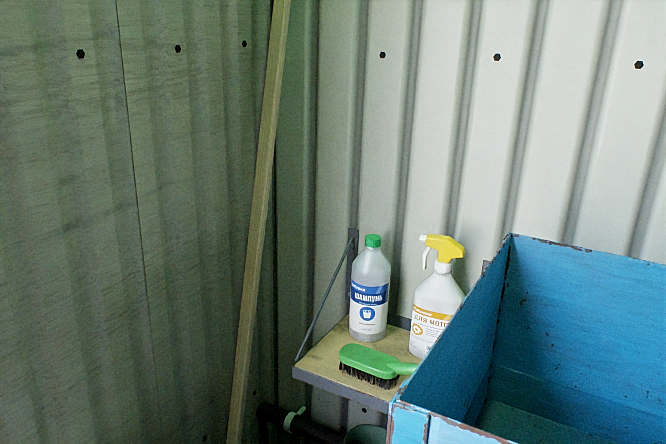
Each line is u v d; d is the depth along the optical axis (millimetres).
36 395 887
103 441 1043
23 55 751
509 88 1013
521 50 983
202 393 1276
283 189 1340
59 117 826
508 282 964
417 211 1182
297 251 1379
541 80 982
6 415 840
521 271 946
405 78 1109
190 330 1190
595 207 1003
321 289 1379
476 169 1090
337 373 1123
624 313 883
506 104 1024
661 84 896
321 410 1512
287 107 1262
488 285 838
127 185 964
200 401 1276
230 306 1304
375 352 1121
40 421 903
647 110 917
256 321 1420
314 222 1338
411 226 1200
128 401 1067
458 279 1184
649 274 847
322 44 1170
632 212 976
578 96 961
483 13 997
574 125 978
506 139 1044
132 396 1074
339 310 1372
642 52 895
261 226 1196
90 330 961
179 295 1144
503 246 887
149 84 958
